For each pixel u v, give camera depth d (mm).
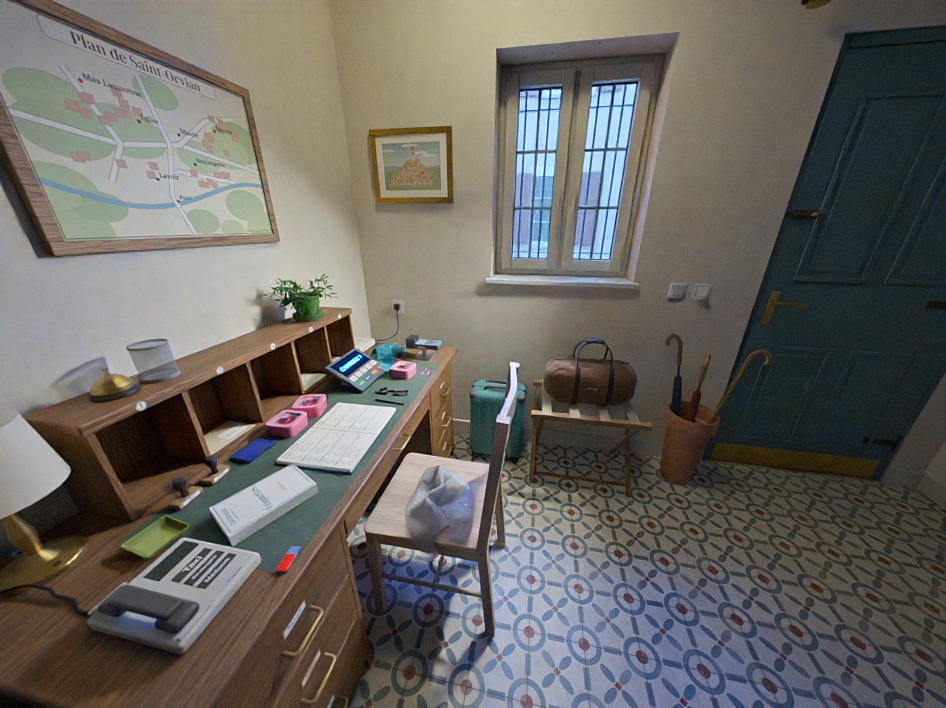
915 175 1424
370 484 1014
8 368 700
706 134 1500
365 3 1560
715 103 1454
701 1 1344
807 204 1532
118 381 780
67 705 485
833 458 1956
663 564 1473
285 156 1393
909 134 1377
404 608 1299
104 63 799
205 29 1038
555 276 2008
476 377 2206
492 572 1435
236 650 548
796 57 1352
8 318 695
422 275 2011
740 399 1932
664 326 1851
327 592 827
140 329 929
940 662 1146
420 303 2083
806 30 1318
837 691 1074
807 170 1487
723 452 2076
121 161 845
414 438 1649
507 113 1750
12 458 578
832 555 1517
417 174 1783
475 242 1876
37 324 736
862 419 1840
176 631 538
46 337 751
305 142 1501
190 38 998
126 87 843
